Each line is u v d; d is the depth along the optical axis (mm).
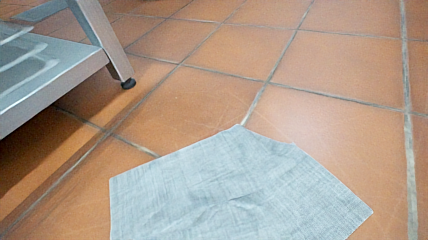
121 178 341
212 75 504
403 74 409
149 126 417
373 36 514
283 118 379
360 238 240
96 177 352
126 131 417
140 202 303
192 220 263
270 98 420
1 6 1442
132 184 330
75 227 299
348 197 270
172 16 816
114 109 471
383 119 345
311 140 339
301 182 293
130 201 308
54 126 462
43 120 483
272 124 373
